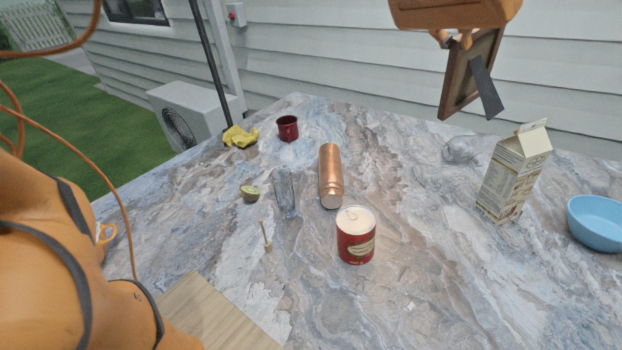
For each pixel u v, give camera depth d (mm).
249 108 2139
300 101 1413
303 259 671
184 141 2178
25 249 236
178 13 2054
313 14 1382
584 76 903
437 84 1200
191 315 568
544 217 707
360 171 920
